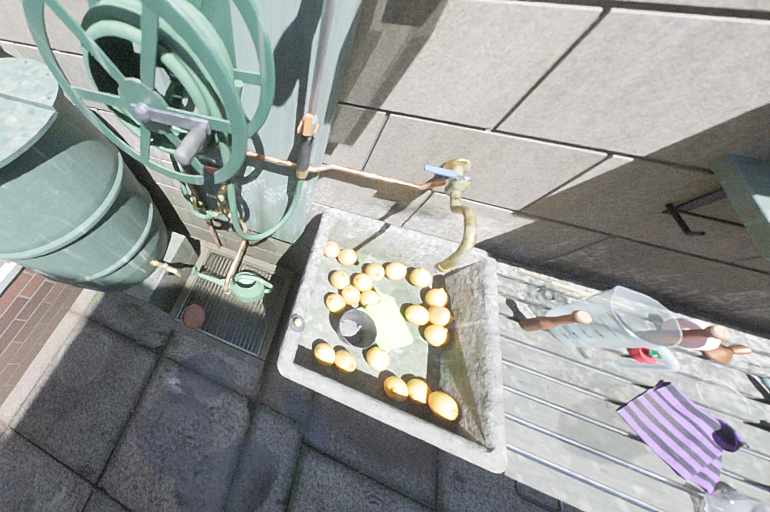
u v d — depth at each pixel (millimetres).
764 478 496
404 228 783
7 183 594
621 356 609
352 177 744
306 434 1228
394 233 786
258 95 603
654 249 578
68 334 1528
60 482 1200
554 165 508
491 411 560
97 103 912
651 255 593
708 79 344
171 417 1295
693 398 561
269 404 1297
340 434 1220
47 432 1297
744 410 547
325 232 793
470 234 449
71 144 692
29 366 1454
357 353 793
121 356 1449
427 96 490
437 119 526
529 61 395
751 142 378
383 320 832
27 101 644
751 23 298
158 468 1202
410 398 702
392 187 718
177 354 1436
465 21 385
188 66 344
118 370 1415
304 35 461
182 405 1317
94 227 818
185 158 356
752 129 367
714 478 498
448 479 1123
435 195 685
